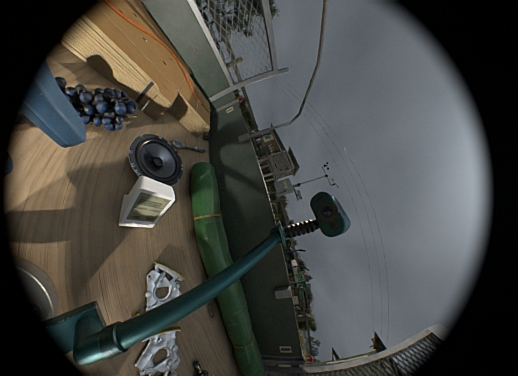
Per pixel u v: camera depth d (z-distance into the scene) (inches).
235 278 4.63
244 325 9.26
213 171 16.65
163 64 7.07
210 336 7.08
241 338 7.97
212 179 15.48
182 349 3.84
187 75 13.36
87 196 3.19
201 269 12.07
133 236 6.02
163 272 6.99
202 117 17.05
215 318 9.49
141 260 5.89
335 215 5.37
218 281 4.11
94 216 3.47
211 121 28.83
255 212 17.82
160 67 6.68
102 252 3.33
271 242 7.66
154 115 9.49
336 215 5.31
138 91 6.23
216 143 25.02
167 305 2.40
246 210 18.41
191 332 5.79
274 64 17.41
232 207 19.41
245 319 9.92
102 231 3.78
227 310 9.61
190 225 13.40
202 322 7.62
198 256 12.62
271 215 16.84
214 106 27.95
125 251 4.94
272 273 14.47
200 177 14.09
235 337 8.04
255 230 17.11
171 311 2.24
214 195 14.64
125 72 3.72
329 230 5.56
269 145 96.69
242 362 5.81
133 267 5.01
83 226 2.62
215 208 14.15
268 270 14.79
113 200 5.09
